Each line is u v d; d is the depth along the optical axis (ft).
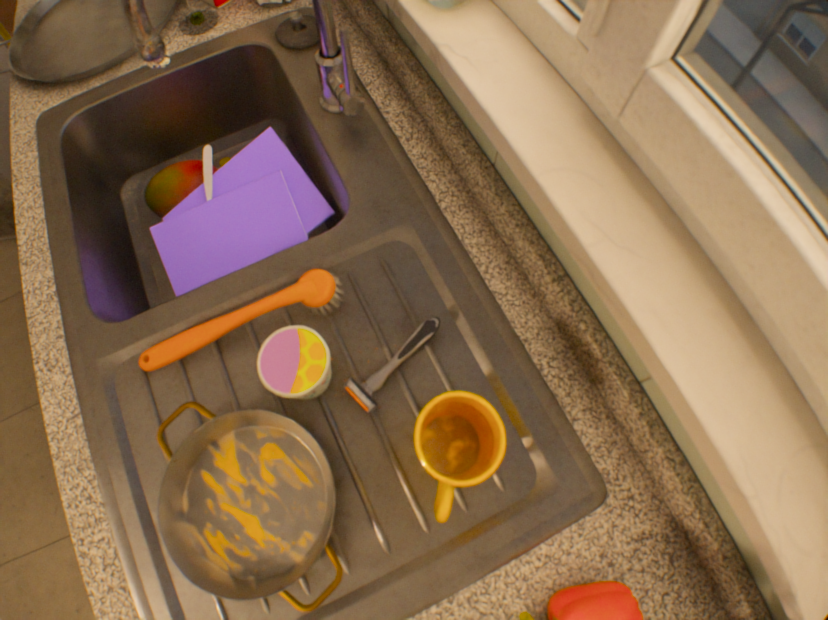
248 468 1.520
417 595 1.378
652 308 1.213
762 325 1.170
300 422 1.596
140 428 1.583
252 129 2.734
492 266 1.804
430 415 1.471
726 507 1.272
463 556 1.422
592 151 1.405
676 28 1.000
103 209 2.254
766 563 1.030
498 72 1.527
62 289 1.753
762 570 1.191
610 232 1.298
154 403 1.612
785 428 1.090
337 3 2.390
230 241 2.215
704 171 1.075
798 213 0.955
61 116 2.109
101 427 1.561
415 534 1.465
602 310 1.511
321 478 1.510
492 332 1.696
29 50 2.327
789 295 0.981
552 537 1.447
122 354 1.669
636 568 1.406
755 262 1.040
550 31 1.459
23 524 4.039
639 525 1.456
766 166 1.002
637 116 1.202
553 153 1.400
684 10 0.949
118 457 1.524
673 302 1.219
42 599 3.783
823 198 0.973
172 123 2.460
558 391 1.623
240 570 1.402
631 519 1.463
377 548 1.449
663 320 1.200
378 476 1.531
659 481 1.462
